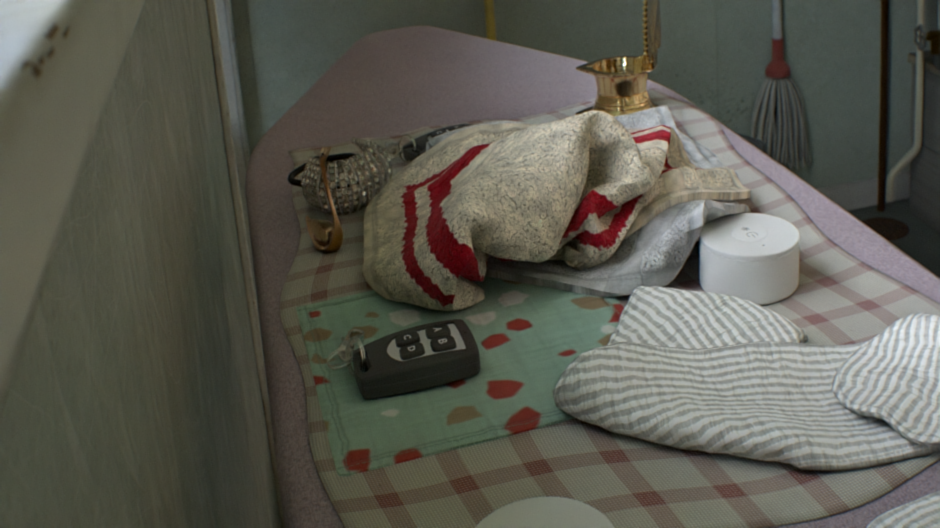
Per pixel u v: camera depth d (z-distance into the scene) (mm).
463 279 620
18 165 126
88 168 381
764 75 2980
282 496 500
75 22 182
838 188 3117
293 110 1024
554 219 609
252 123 2733
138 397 430
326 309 640
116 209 438
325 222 718
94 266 369
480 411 526
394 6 2723
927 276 598
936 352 490
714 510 441
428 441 508
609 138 637
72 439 295
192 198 854
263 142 947
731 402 486
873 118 3090
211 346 849
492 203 600
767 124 2923
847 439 457
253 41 2676
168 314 580
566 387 501
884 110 3022
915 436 449
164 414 504
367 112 990
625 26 2860
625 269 614
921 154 2977
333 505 475
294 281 683
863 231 659
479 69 1077
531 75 1039
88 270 356
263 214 794
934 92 2861
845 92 3047
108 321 383
